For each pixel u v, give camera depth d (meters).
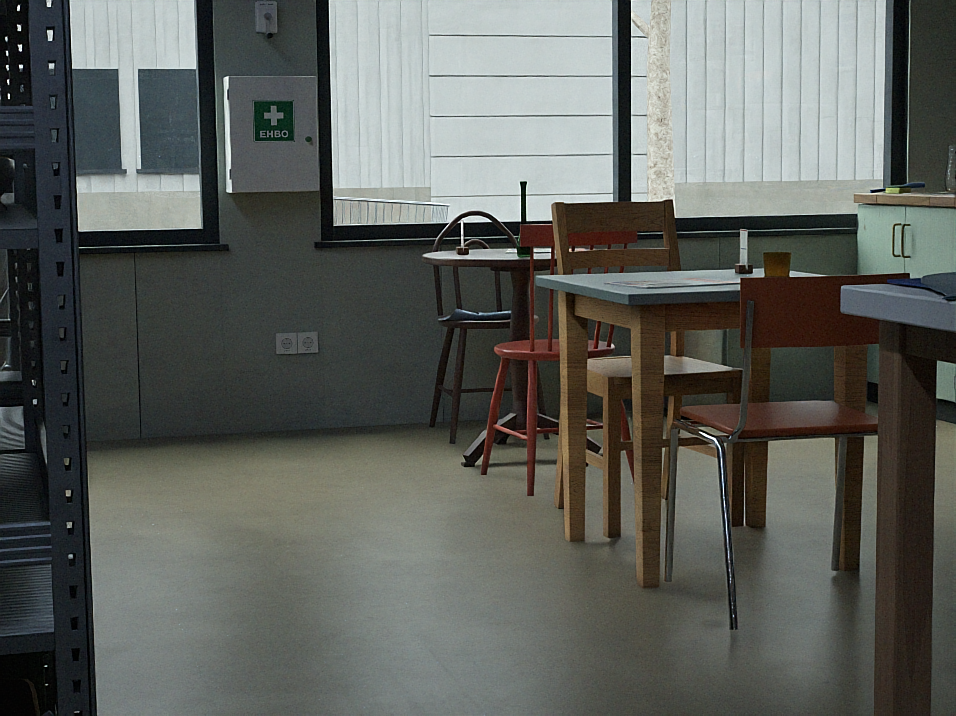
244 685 3.518
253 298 6.757
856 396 4.366
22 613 1.870
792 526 4.961
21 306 2.881
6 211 2.403
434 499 5.421
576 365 4.738
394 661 3.673
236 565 4.566
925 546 2.411
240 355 6.767
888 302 2.311
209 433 6.766
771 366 7.408
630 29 7.111
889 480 2.409
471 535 4.895
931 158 7.514
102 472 5.969
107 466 6.086
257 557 4.656
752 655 3.684
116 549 4.774
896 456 2.388
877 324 3.849
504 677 3.550
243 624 3.982
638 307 4.185
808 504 5.271
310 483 5.717
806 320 3.802
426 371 6.984
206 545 4.810
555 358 5.499
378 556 4.650
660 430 4.228
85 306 6.582
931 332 2.300
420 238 6.945
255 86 6.533
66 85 1.715
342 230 6.867
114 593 4.285
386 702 3.396
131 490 5.633
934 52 7.463
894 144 7.502
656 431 4.226
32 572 2.054
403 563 4.565
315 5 6.702
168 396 6.706
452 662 3.660
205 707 3.379
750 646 3.752
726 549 3.856
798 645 3.755
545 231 5.388
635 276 4.712
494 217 6.834
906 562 2.405
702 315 4.247
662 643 3.784
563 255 5.127
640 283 4.393
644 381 4.201
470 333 7.018
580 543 4.776
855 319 3.826
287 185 6.606
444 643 3.805
